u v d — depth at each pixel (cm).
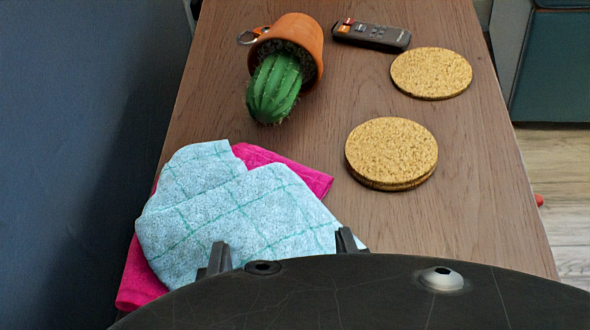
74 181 70.5
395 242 55.4
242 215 52.0
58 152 66.8
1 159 55.7
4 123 56.4
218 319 5.0
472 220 56.5
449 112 67.2
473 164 61.5
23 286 58.8
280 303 5.4
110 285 80.1
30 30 61.6
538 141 148.0
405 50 75.9
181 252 50.6
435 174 60.9
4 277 55.6
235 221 51.4
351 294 5.6
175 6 115.4
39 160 62.6
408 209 58.0
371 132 64.2
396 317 5.2
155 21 102.8
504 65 152.4
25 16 60.7
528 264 52.7
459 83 69.7
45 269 63.2
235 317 5.1
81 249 71.8
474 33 77.4
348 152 62.3
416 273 6.2
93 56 76.9
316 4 85.1
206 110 70.5
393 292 5.7
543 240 54.3
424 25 79.5
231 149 62.6
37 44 62.9
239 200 53.0
